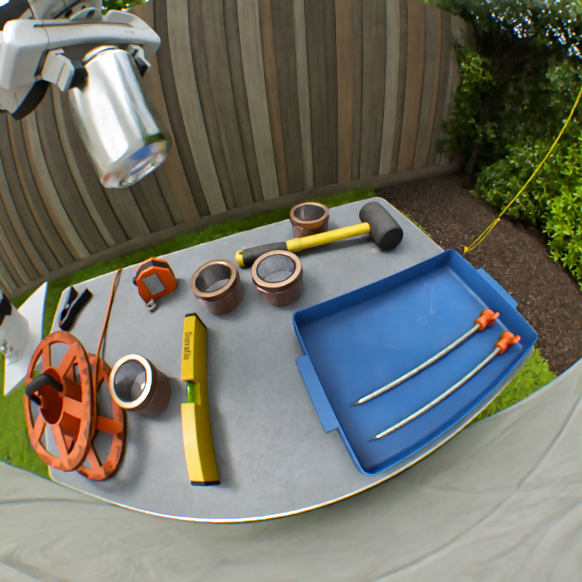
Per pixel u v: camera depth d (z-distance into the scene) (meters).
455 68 1.606
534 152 1.177
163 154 0.147
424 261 0.354
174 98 1.095
